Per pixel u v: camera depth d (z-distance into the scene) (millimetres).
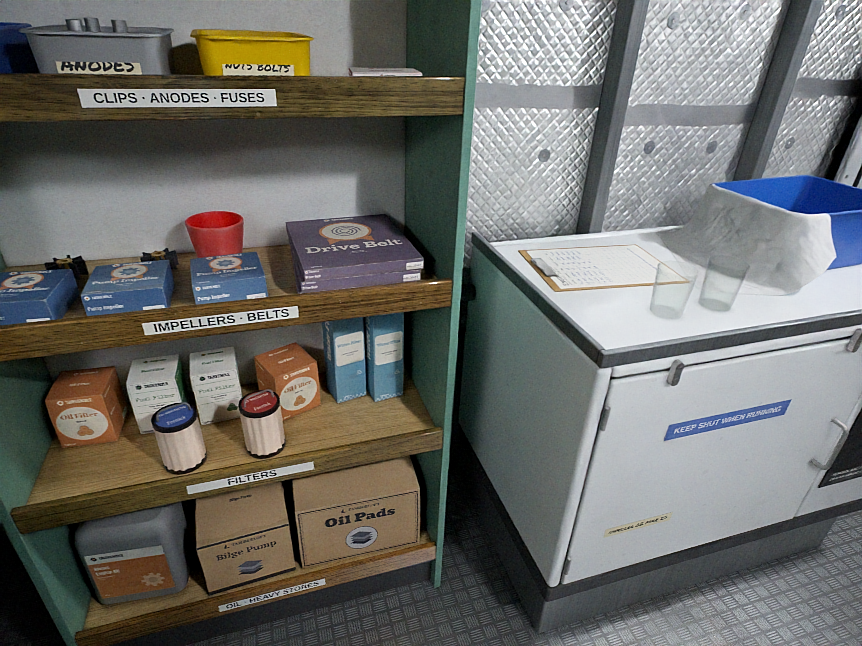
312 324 1319
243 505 1280
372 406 1284
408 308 986
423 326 1218
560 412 1028
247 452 1135
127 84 691
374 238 1070
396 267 984
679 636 1357
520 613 1394
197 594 1264
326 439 1181
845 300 1136
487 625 1364
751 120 1495
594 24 1231
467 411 1545
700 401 1009
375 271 974
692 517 1213
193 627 1275
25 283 887
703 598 1449
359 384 1295
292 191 1148
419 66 1015
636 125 1393
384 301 963
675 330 1003
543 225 1453
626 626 1374
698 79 1382
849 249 1255
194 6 943
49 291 865
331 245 1031
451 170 922
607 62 1290
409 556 1346
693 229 1398
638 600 1422
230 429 1199
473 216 1376
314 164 1134
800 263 1143
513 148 1316
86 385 1119
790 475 1254
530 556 1256
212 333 893
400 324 1222
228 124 1048
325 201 1180
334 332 1190
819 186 1432
